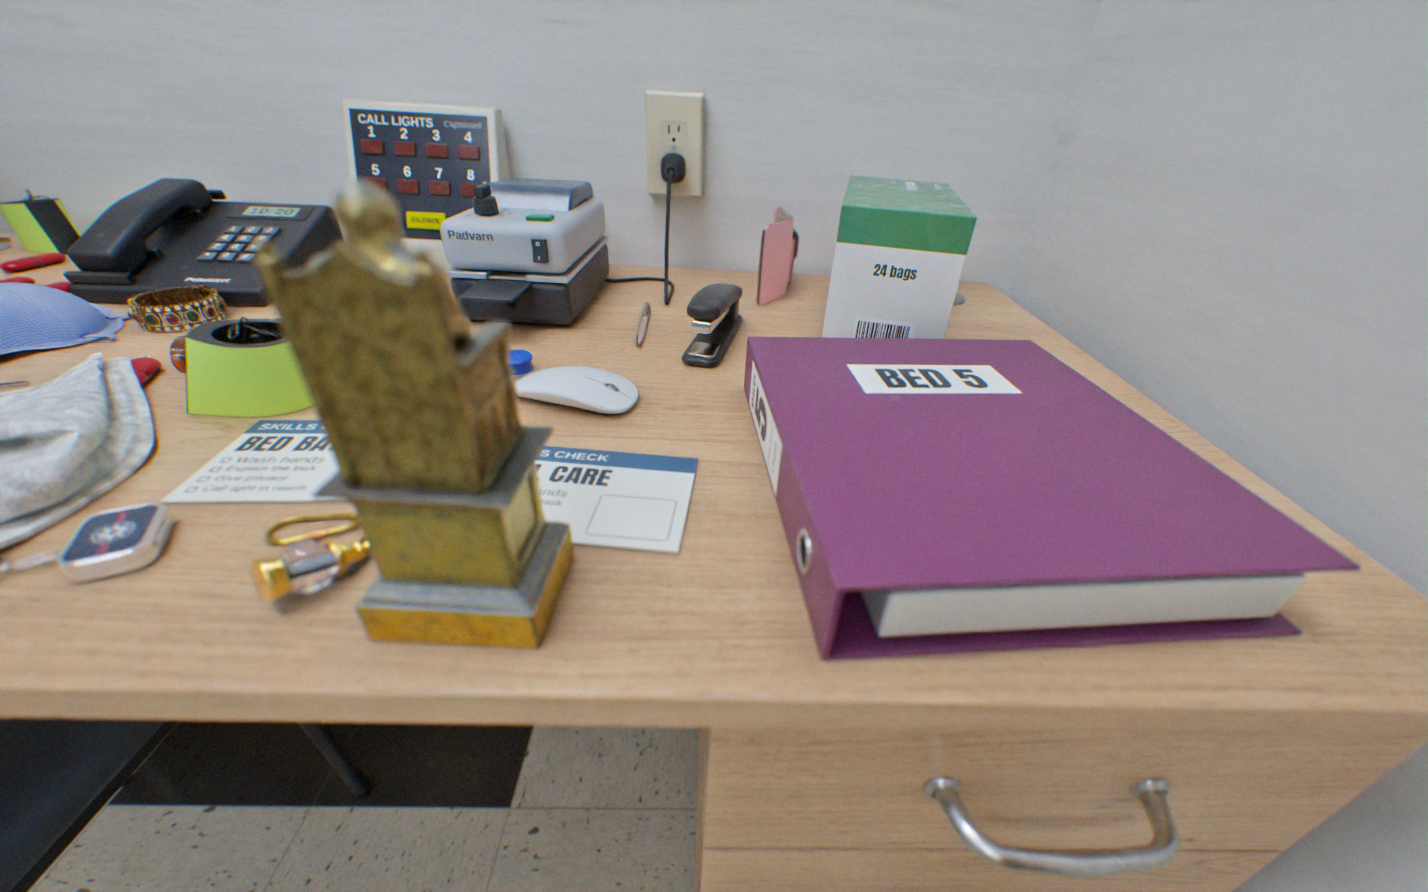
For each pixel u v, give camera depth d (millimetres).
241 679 246
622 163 778
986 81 733
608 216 815
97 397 392
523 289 559
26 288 504
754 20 694
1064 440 362
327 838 845
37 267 689
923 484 311
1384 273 391
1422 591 365
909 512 290
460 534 241
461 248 563
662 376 525
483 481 226
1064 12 695
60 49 698
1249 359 487
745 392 500
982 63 722
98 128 745
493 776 933
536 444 259
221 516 333
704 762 356
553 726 1010
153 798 878
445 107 709
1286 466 453
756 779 329
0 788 462
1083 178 714
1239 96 504
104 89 721
